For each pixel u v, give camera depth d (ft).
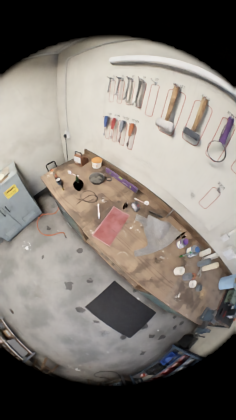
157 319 3.349
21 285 3.550
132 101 1.602
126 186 3.438
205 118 0.897
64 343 2.190
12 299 2.893
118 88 1.478
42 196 6.487
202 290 1.824
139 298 4.051
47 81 1.739
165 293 1.899
